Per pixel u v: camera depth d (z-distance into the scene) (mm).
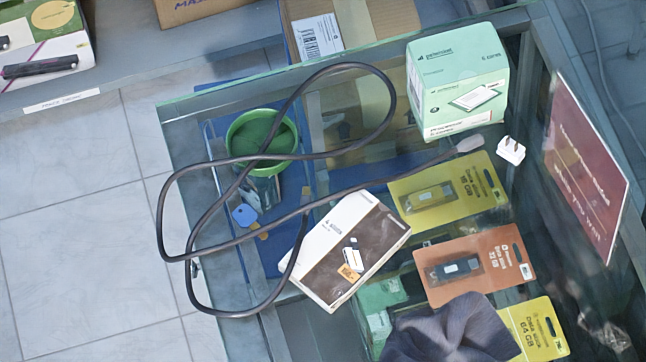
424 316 1607
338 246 1666
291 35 2257
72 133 2898
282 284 1643
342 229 1676
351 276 1647
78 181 2844
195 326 2685
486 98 1701
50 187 2841
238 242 1687
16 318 2708
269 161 1740
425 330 1604
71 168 2859
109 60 2832
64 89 2805
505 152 1723
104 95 2937
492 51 1667
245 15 2867
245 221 1704
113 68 2822
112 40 2854
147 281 2733
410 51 1674
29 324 2701
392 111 1761
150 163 2856
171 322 2691
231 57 2965
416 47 1675
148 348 2668
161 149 2870
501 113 1747
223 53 2841
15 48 2700
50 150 2881
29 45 2706
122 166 2855
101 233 2787
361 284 1657
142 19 2875
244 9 2874
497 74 1663
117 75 2814
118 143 2881
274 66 2950
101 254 2765
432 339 1604
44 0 2612
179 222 2790
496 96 1705
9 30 2649
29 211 2817
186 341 2671
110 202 2818
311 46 2207
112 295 2723
